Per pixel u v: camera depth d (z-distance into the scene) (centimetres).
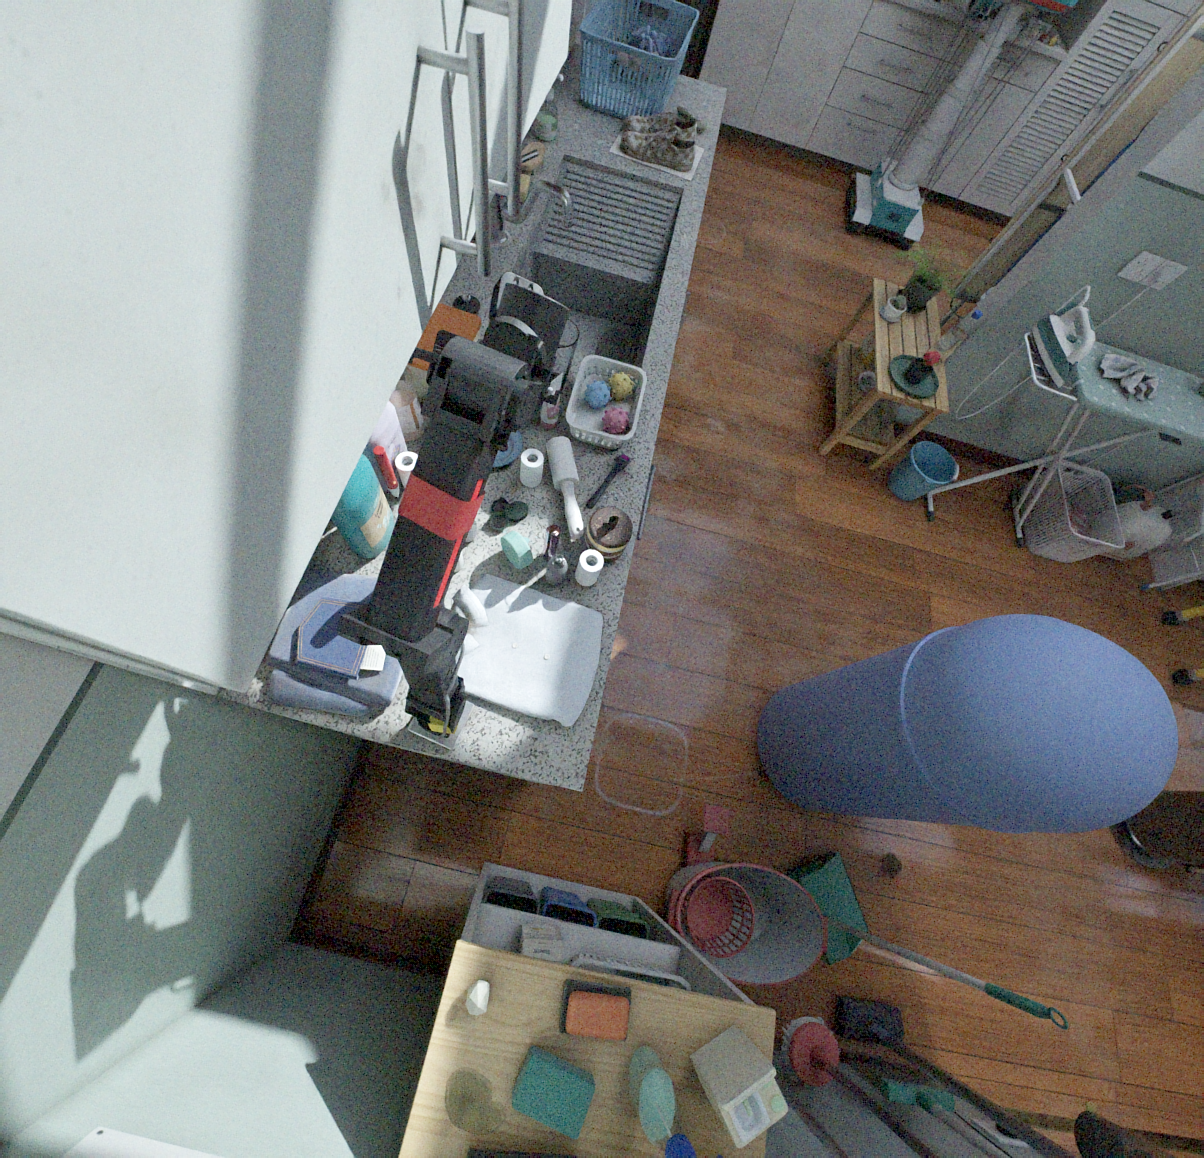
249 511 27.5
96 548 18.8
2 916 50.0
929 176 321.0
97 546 18.9
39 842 52.4
